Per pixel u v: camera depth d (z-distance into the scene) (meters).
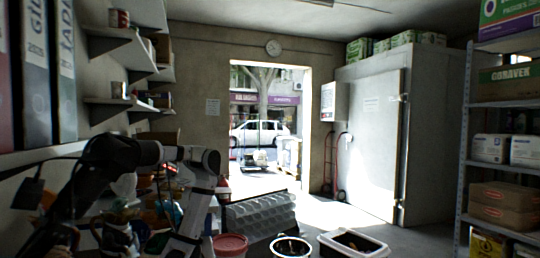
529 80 1.545
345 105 3.897
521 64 1.582
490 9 1.719
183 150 0.605
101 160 0.438
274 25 3.664
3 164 0.291
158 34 2.409
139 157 0.503
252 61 3.894
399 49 3.010
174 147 0.587
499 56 3.298
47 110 0.388
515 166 1.598
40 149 0.366
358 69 3.739
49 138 0.393
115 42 1.343
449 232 2.856
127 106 1.382
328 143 4.411
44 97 0.380
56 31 0.417
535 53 1.941
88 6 1.304
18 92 0.328
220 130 3.815
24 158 0.330
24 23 0.332
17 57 0.325
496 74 1.712
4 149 0.296
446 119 3.073
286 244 2.081
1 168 0.288
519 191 1.658
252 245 2.499
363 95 3.528
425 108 2.955
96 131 1.419
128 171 0.477
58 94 0.423
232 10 3.189
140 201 1.204
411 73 2.852
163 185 1.465
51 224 0.388
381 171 3.206
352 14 3.244
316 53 4.211
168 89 3.549
